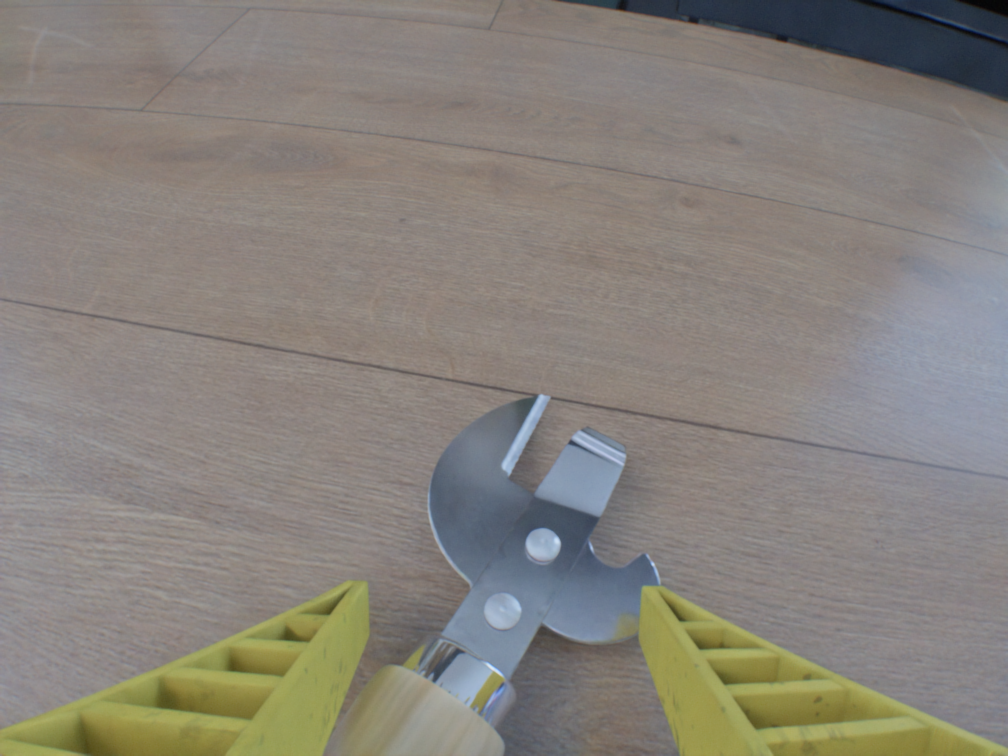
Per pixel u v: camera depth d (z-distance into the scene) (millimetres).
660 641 97
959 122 273
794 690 71
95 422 143
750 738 61
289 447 143
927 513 143
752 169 226
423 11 293
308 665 78
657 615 99
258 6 291
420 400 154
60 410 144
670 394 160
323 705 83
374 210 196
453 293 176
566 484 132
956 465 152
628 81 260
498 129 229
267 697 72
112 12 288
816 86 276
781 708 71
